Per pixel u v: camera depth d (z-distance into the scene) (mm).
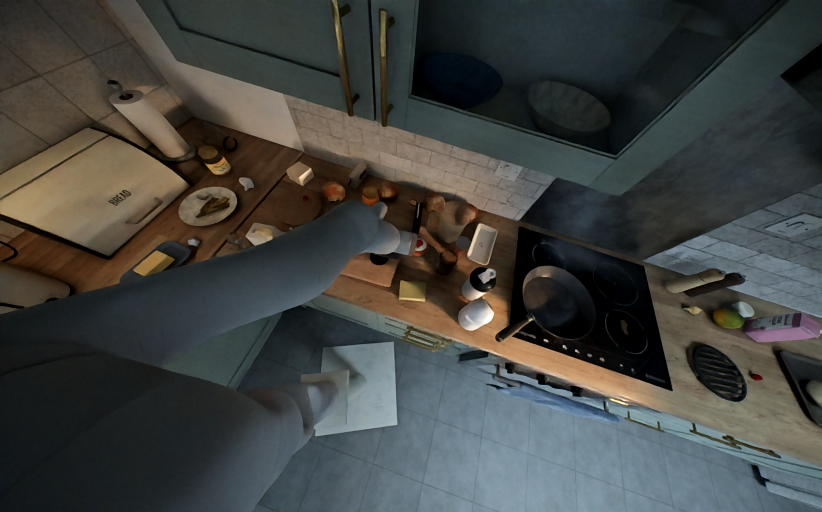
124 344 100
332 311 1420
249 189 969
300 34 409
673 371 808
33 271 679
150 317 108
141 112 831
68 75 761
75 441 53
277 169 1041
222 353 1083
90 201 718
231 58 478
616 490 1344
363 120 865
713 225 798
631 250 1006
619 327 859
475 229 1009
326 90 475
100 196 733
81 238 703
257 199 950
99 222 731
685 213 793
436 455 1324
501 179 901
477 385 1523
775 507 1394
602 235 985
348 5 347
